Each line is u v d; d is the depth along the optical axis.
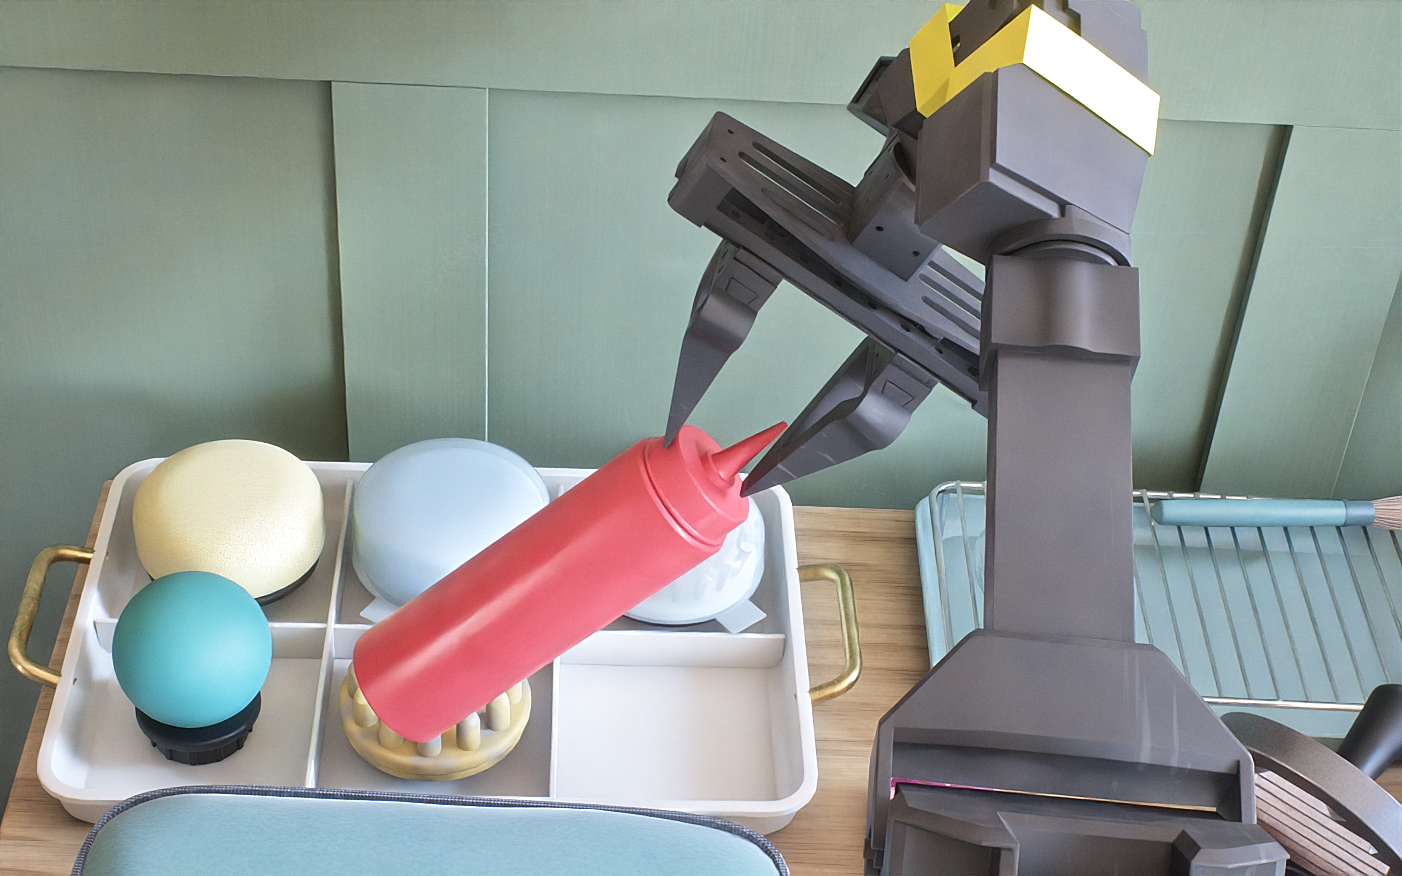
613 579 0.869
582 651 1.115
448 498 1.116
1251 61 1.097
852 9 1.077
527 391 1.230
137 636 1.006
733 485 0.871
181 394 1.228
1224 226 1.168
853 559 1.199
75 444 1.249
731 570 1.132
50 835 1.019
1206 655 1.153
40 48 1.085
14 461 1.256
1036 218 0.695
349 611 1.141
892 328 0.811
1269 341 1.203
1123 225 0.707
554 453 1.257
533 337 1.207
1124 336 0.682
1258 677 1.142
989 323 0.688
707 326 0.809
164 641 1.001
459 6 1.074
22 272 1.177
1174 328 1.209
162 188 1.147
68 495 1.272
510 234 1.166
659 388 1.230
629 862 0.929
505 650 0.890
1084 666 0.619
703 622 1.123
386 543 1.099
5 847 1.012
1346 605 1.189
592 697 1.103
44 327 1.200
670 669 1.122
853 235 0.802
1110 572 0.642
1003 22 0.743
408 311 1.184
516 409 1.238
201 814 0.937
